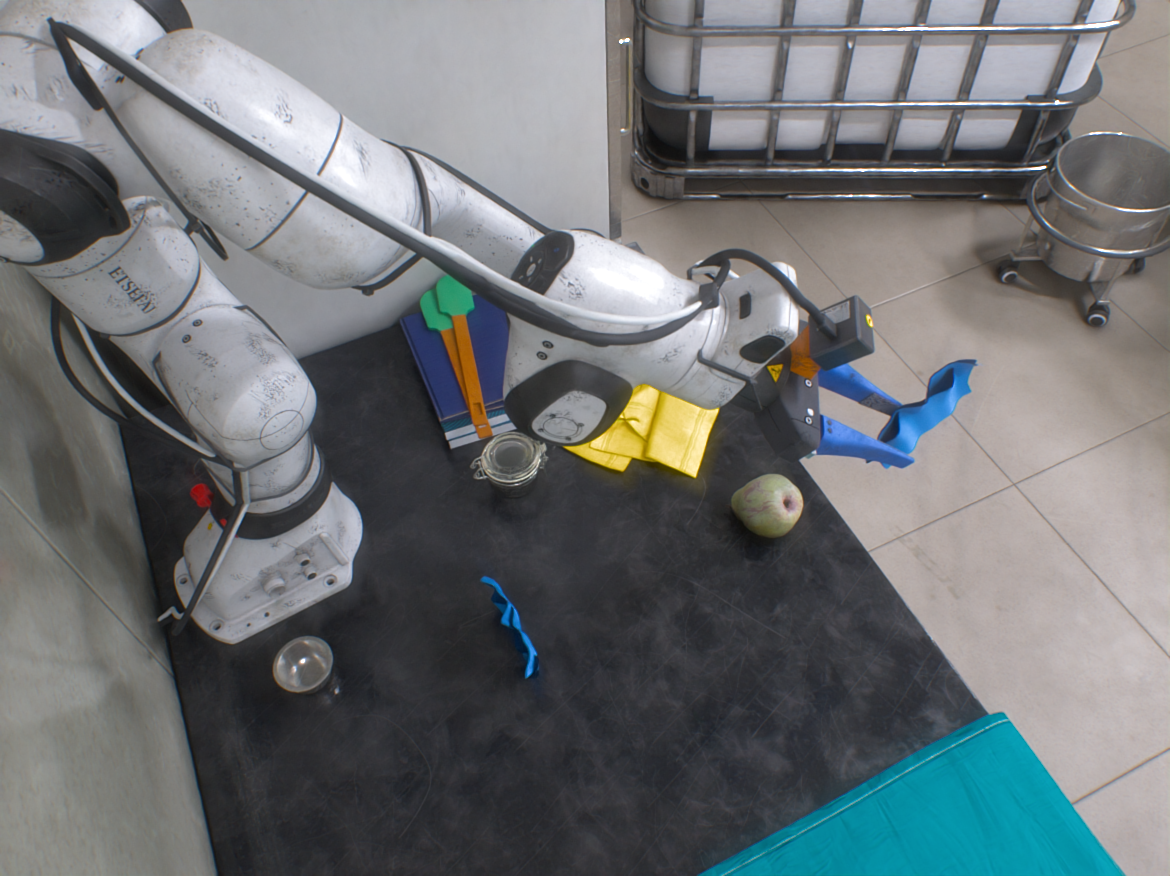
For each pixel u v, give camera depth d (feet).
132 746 2.821
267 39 3.363
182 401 2.823
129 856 2.473
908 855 3.100
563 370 2.339
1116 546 6.862
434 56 3.683
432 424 4.220
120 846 2.440
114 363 4.735
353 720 3.431
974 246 8.747
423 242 1.989
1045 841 3.110
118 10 1.994
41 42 1.899
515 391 2.447
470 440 4.143
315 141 1.950
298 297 4.234
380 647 3.596
